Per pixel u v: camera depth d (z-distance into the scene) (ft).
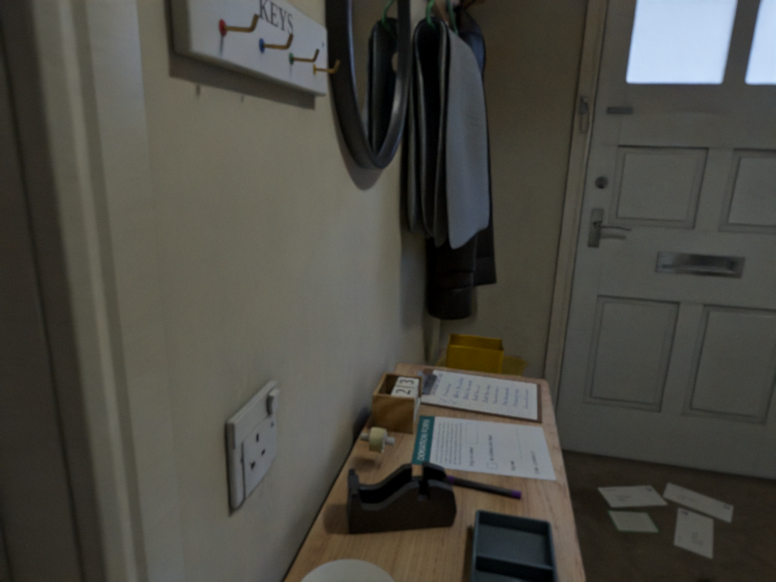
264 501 1.730
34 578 0.961
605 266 6.585
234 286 1.406
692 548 5.569
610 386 6.970
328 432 2.389
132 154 0.890
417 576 1.828
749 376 6.561
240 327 1.459
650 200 6.302
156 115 1.035
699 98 5.914
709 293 6.402
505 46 6.205
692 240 6.295
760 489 6.624
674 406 6.836
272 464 1.771
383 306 3.362
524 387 3.319
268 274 1.611
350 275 2.529
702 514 6.117
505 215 6.691
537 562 1.892
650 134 6.109
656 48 5.921
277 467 1.817
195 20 1.060
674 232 6.316
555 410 7.199
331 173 2.119
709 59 5.839
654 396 6.904
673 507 6.223
